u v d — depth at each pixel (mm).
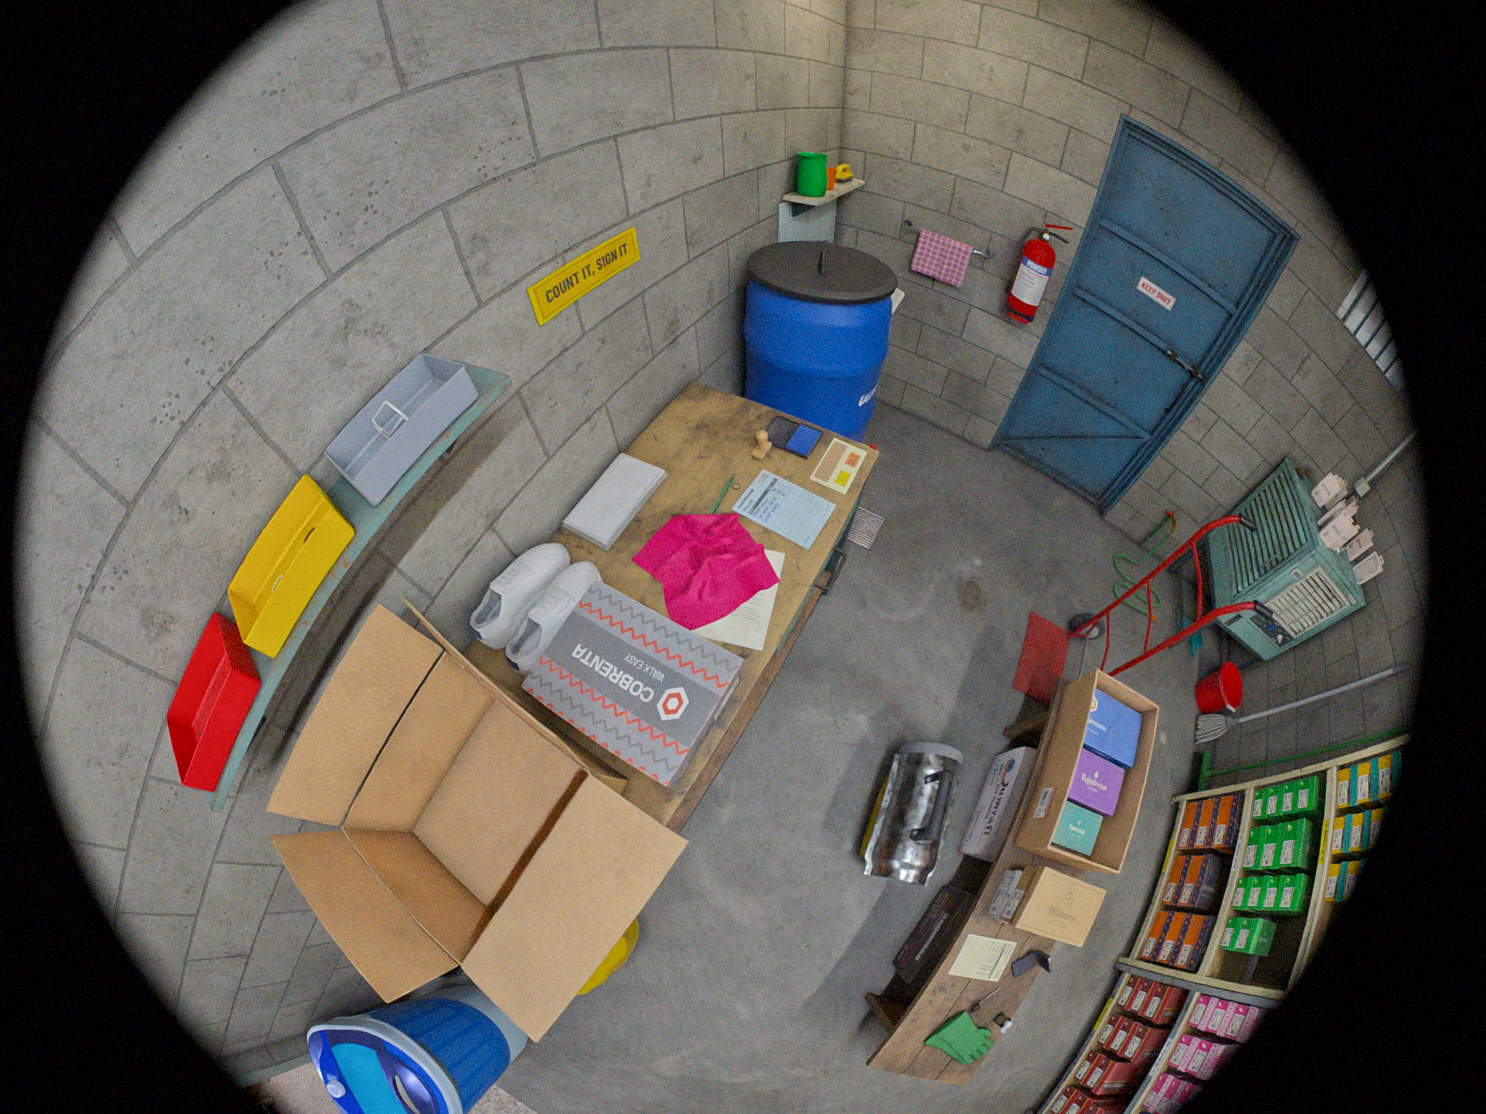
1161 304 1041
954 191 1248
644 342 1071
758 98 790
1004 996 746
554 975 422
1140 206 792
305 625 406
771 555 1052
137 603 216
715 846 1468
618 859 523
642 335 1048
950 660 1756
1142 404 1467
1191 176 517
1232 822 767
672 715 761
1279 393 739
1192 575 1756
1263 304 587
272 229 227
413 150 322
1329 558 578
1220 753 1226
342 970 674
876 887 1339
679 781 824
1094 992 847
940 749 1292
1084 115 618
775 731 1674
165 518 245
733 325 1419
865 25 736
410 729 672
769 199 1160
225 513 340
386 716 613
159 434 206
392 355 510
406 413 558
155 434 200
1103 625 1565
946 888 1254
